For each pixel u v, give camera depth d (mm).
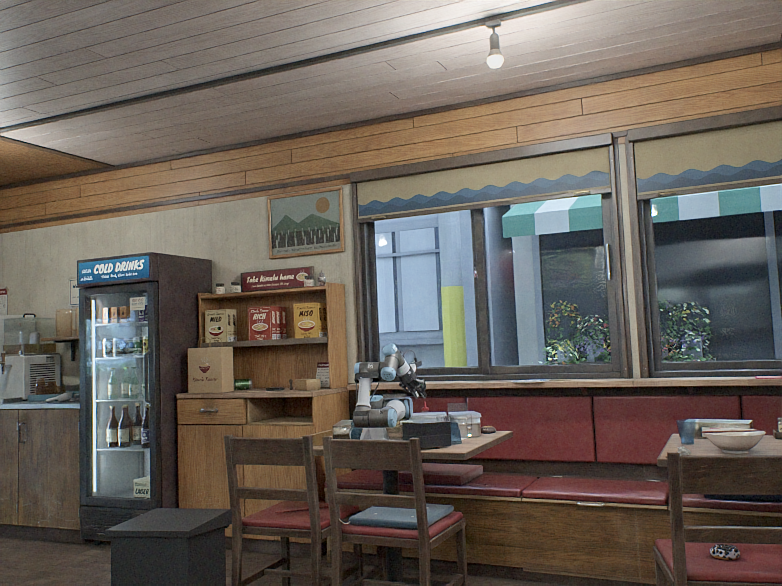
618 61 3702
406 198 4330
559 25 3243
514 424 3961
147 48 3306
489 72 3769
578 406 3824
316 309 4352
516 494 3519
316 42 3308
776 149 3532
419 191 4297
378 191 4410
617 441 3736
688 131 3659
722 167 3625
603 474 3791
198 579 2430
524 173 4039
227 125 4471
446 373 4271
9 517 4822
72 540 4652
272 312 4500
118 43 3243
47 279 5570
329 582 2997
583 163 3907
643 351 3726
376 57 3508
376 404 3259
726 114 3591
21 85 3702
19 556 4397
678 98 3749
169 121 4352
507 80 3897
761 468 2113
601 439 3769
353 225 4488
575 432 3824
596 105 3917
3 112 4095
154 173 5182
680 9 3146
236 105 4113
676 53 3636
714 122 3611
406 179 4336
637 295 3776
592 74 3868
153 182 5182
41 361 5274
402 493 3770
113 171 5343
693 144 3686
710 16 3231
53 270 5549
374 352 4471
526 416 3935
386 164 4422
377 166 4447
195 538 2424
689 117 3722
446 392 4169
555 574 3469
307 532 2972
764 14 3242
